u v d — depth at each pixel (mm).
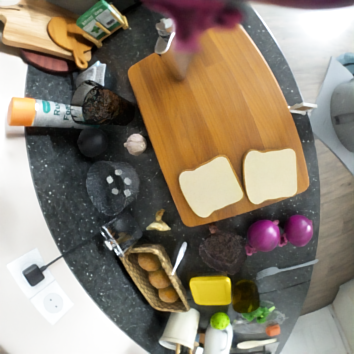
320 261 1077
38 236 206
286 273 319
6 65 127
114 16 239
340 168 907
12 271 117
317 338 688
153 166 358
